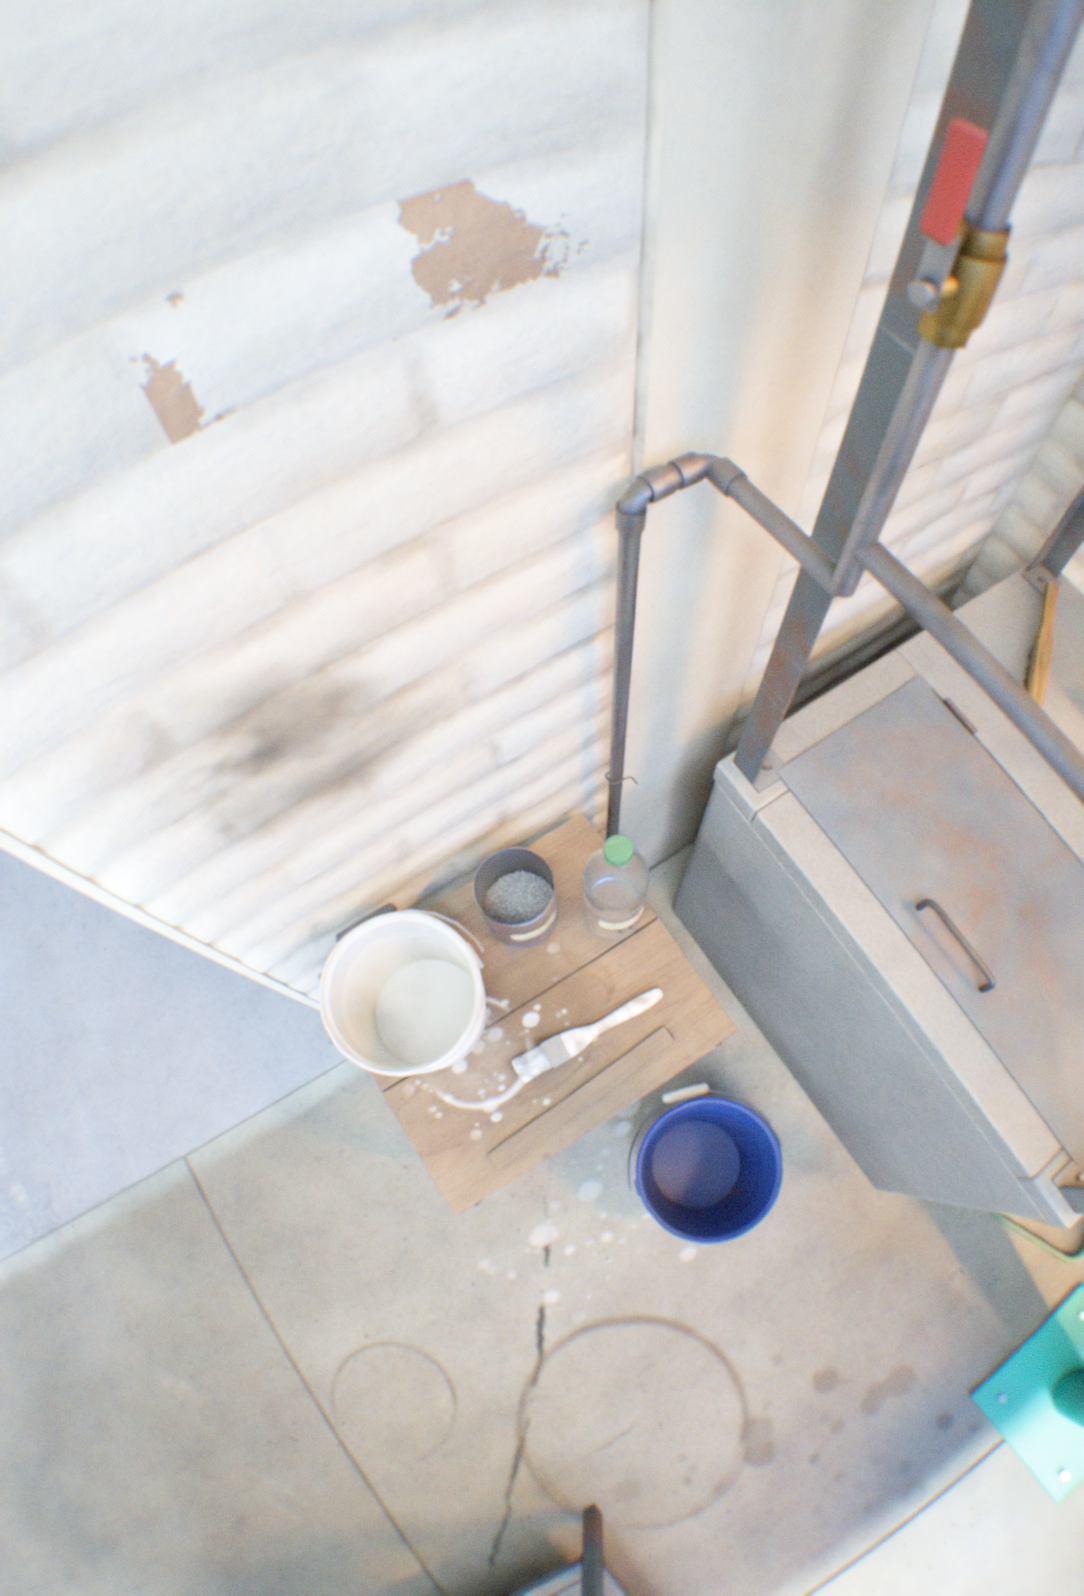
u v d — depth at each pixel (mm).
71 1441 1247
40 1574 1109
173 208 275
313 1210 1489
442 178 339
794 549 568
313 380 402
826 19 340
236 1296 1408
